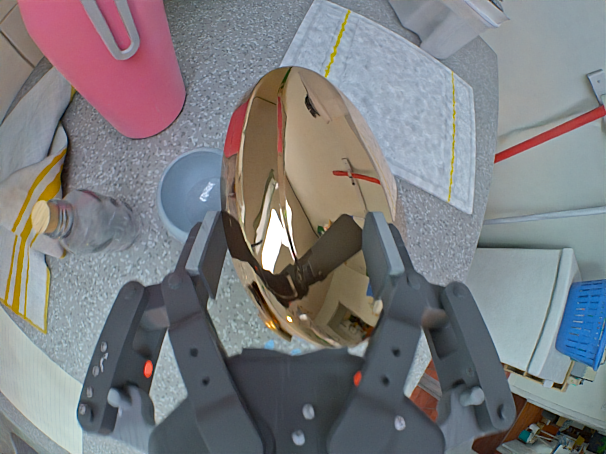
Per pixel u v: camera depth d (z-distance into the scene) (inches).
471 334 2.54
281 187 3.94
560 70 8.99
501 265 34.08
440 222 9.48
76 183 5.85
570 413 30.87
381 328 2.56
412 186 9.11
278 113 4.07
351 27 8.54
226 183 4.10
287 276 4.06
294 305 4.19
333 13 8.34
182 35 6.78
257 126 3.96
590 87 7.42
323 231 4.25
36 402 4.30
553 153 16.78
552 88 11.12
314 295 4.31
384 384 2.16
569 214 18.05
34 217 2.51
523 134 18.24
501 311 30.03
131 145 6.45
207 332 2.37
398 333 2.44
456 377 2.52
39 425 4.01
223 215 4.27
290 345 7.72
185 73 6.90
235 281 7.33
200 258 3.44
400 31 9.54
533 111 14.90
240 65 7.43
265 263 3.94
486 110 11.09
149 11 2.58
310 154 4.15
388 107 8.78
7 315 4.36
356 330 5.30
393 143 8.75
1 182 3.32
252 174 3.89
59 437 4.40
